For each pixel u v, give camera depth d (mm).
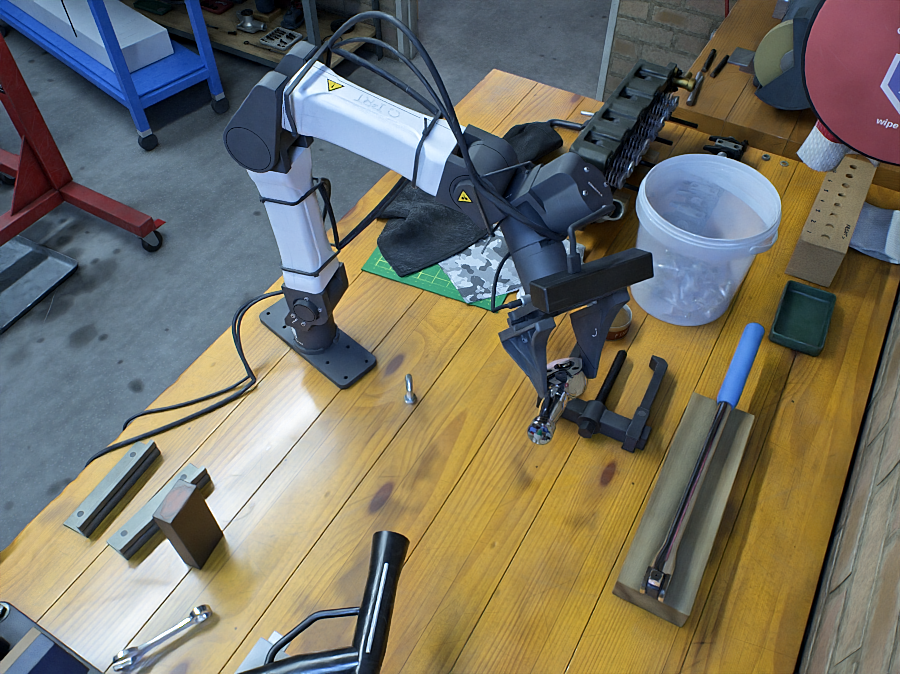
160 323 2304
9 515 1887
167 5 3319
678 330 1126
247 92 3137
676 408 1034
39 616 851
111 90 2774
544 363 780
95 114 3035
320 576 881
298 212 880
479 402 1042
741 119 1483
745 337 1034
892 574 664
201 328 2290
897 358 1007
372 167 2806
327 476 967
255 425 1018
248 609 856
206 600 862
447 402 1042
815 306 1153
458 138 684
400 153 752
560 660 819
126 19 2892
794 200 1322
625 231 1270
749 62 1421
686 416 978
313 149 2879
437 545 905
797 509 935
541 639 833
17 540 910
